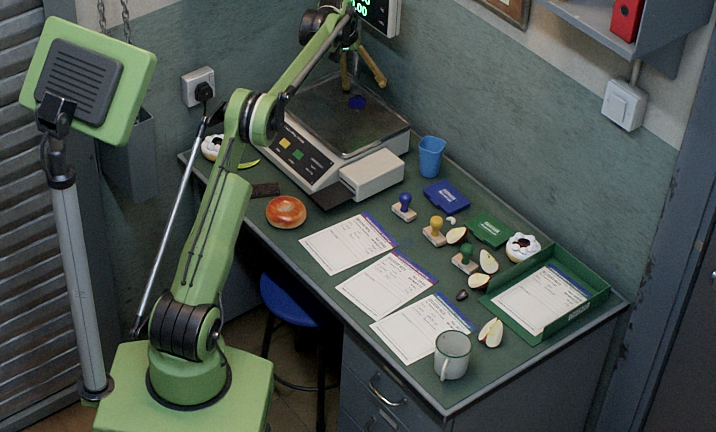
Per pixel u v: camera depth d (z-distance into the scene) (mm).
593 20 2226
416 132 3309
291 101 3249
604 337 2847
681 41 2302
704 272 2548
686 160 2426
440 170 3159
